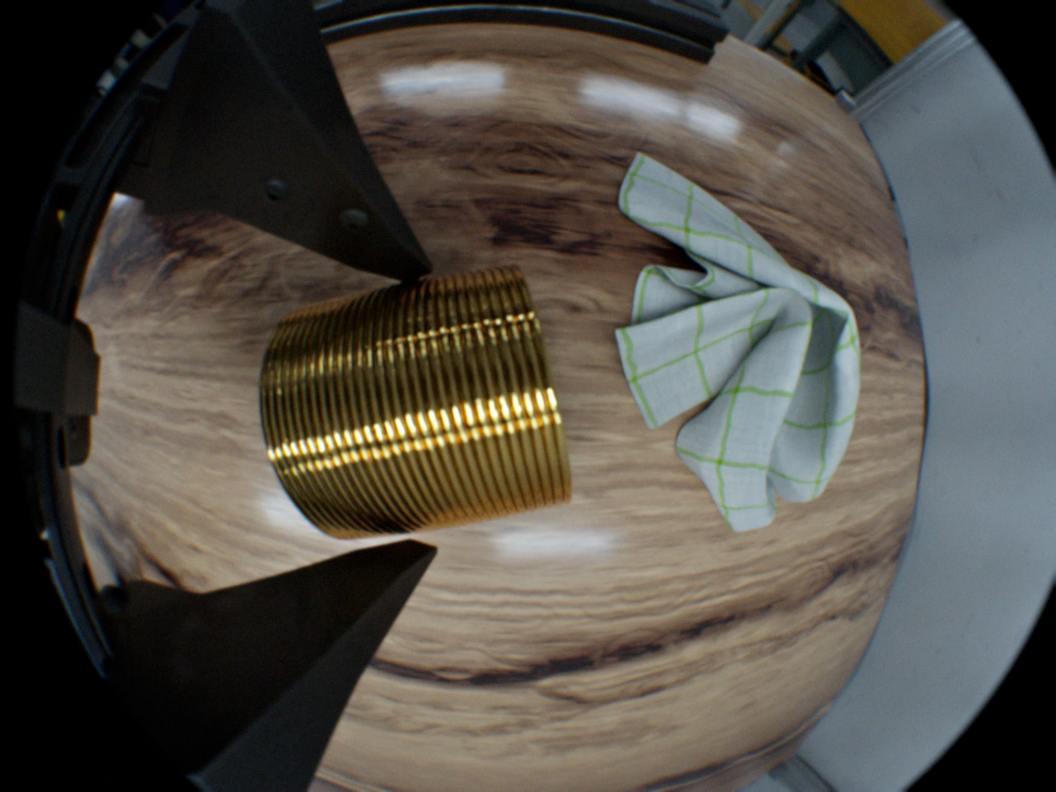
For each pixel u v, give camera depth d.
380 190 0.053
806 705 0.143
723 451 0.111
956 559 0.101
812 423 0.117
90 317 0.074
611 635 0.125
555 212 0.131
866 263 0.163
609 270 0.133
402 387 0.057
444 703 0.111
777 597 0.138
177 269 0.101
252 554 0.103
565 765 0.115
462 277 0.073
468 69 0.130
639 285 0.132
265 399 0.053
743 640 0.134
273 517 0.107
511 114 0.131
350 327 0.061
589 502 0.127
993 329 0.092
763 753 0.136
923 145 0.123
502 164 0.129
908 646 0.108
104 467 0.075
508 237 0.128
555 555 0.124
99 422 0.077
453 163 0.126
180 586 0.087
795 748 0.143
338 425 0.055
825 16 1.530
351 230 0.056
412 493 0.060
